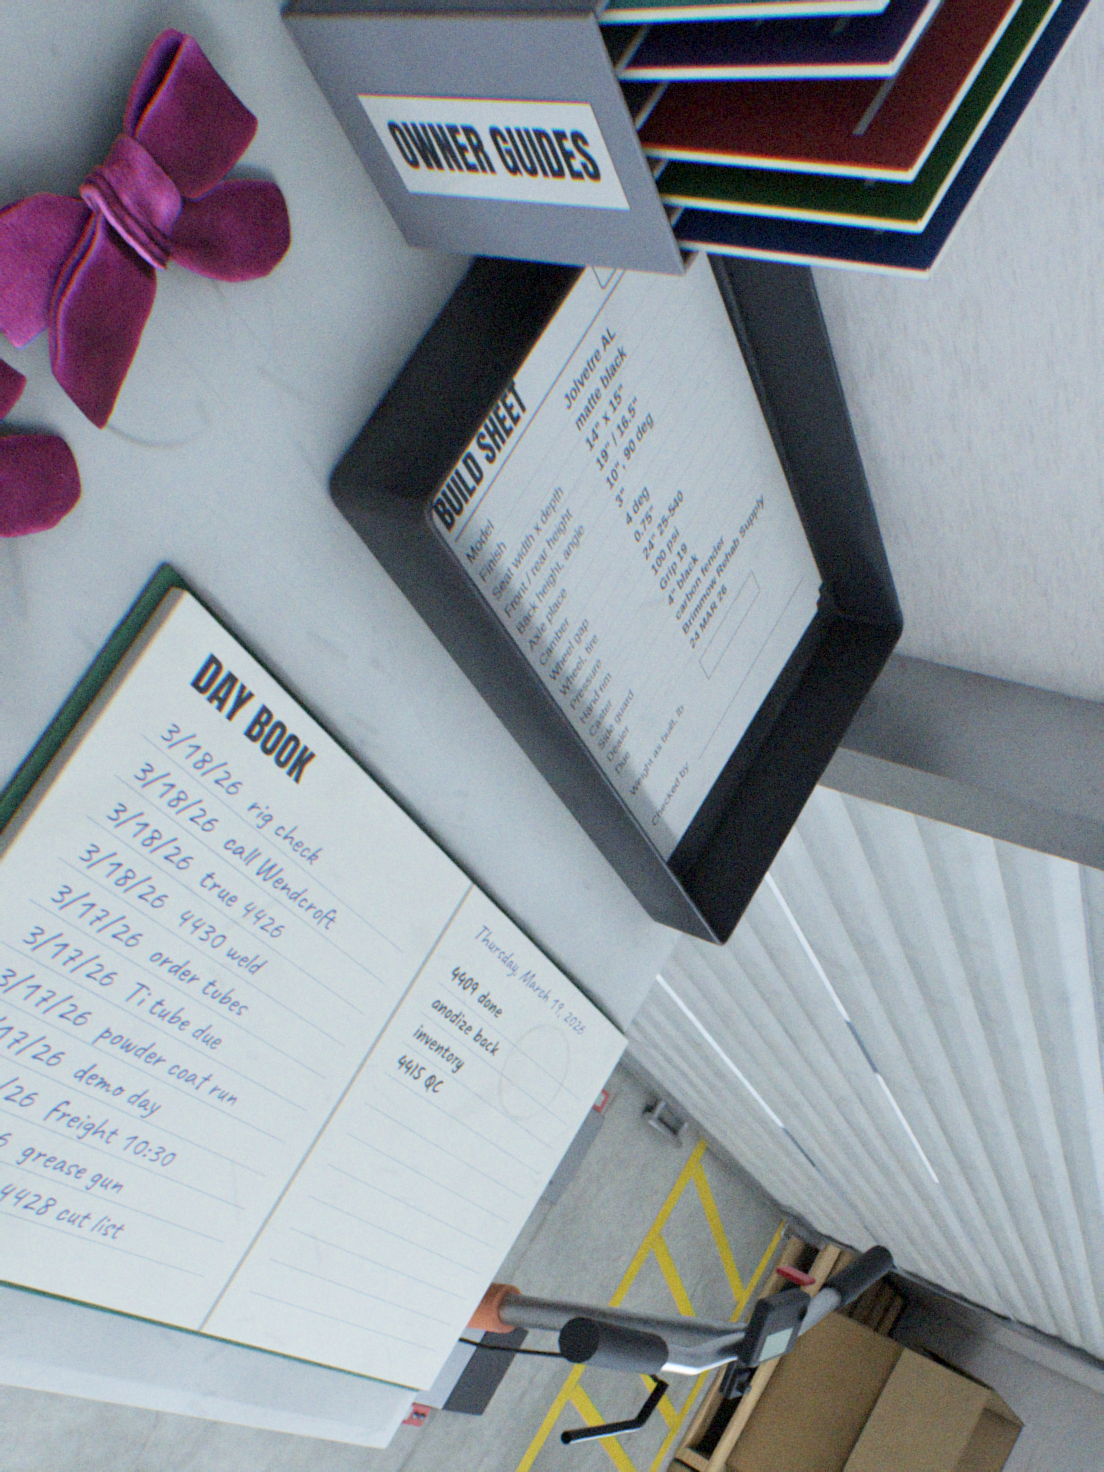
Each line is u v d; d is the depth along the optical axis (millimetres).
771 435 660
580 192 383
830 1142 2249
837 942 1291
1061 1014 1164
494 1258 724
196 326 394
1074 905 962
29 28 329
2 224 329
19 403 360
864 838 1031
